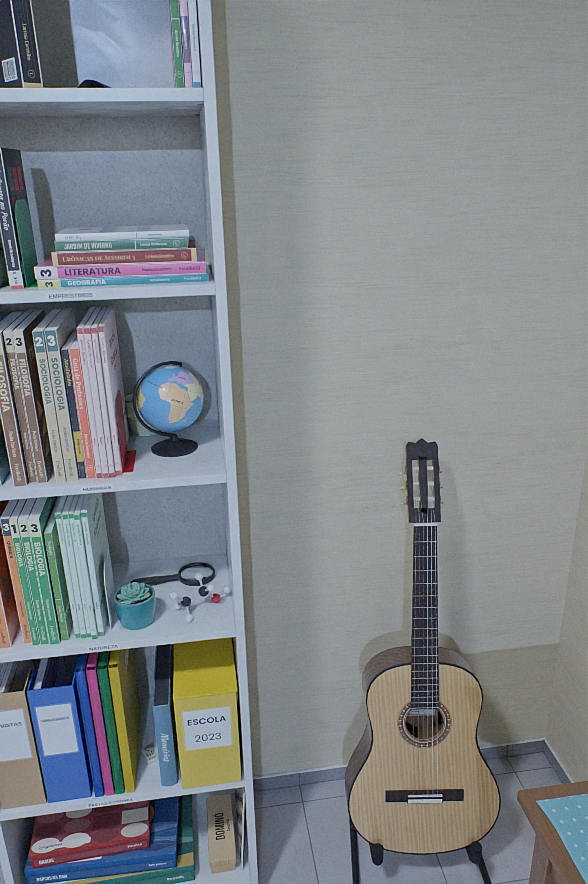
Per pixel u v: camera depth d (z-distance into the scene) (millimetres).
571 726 1942
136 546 1647
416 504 1742
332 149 1411
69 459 1248
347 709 1949
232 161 1391
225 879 1681
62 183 1343
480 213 1502
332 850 1824
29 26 1008
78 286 1144
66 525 1296
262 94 1356
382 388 1615
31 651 1356
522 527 1814
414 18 1347
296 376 1573
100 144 1328
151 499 1609
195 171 1370
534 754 2107
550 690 2036
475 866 1776
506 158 1468
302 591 1785
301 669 1875
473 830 1673
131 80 1298
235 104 1355
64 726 1446
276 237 1457
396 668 1618
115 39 1271
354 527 1739
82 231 1154
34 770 1476
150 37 1277
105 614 1434
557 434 1729
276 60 1338
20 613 1355
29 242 1193
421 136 1427
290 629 1822
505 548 1830
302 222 1454
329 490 1691
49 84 1281
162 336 1477
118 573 1613
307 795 1984
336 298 1522
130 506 1608
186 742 1492
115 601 1395
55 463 1243
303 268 1488
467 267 1541
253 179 1409
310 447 1642
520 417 1696
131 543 1642
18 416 1215
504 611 1906
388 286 1530
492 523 1796
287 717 1927
